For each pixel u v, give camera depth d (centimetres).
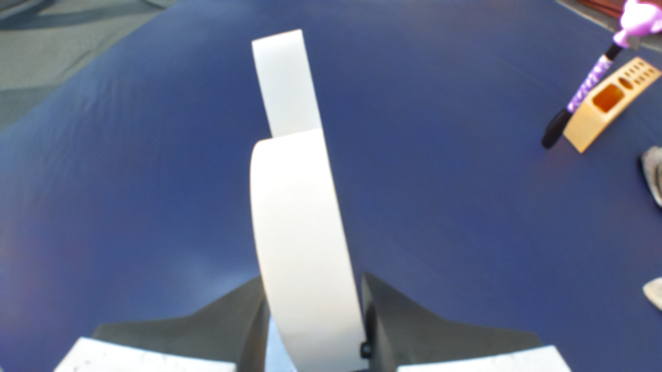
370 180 31.3
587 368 22.8
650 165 32.1
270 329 24.8
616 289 26.2
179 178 30.8
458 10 46.3
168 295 25.5
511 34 44.4
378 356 8.6
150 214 28.9
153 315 24.6
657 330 24.3
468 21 45.0
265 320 10.5
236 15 43.5
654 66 44.6
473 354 6.9
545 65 41.5
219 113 34.6
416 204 30.2
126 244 27.4
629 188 32.0
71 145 32.4
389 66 38.8
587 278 26.8
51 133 33.3
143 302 25.1
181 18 43.5
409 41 41.4
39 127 33.7
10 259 25.7
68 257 26.3
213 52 39.5
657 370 22.7
